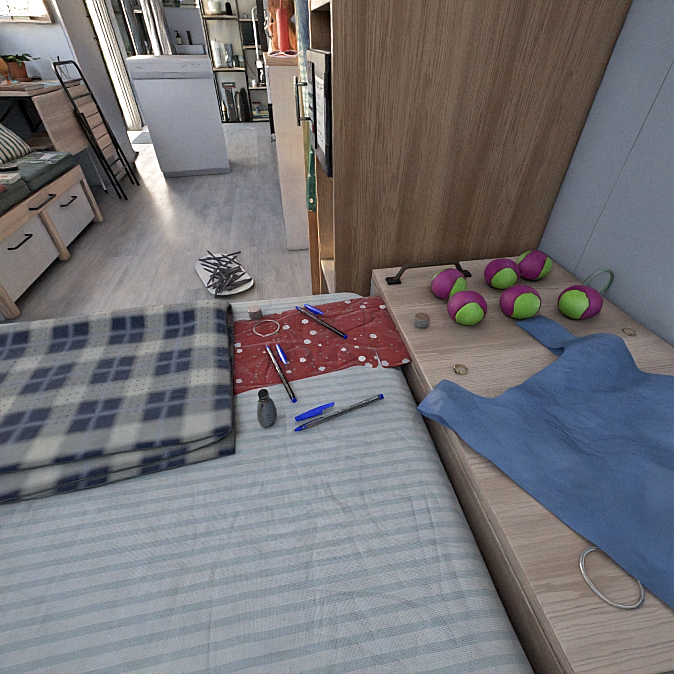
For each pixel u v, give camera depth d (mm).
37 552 388
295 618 341
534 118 707
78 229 2328
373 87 632
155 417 496
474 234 839
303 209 2098
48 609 350
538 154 750
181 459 458
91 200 2494
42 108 2235
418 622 338
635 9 620
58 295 1856
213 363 578
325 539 392
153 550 387
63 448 460
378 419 515
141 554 384
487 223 827
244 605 347
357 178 719
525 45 632
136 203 2900
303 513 414
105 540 395
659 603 335
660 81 591
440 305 702
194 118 3174
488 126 701
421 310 690
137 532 401
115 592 359
